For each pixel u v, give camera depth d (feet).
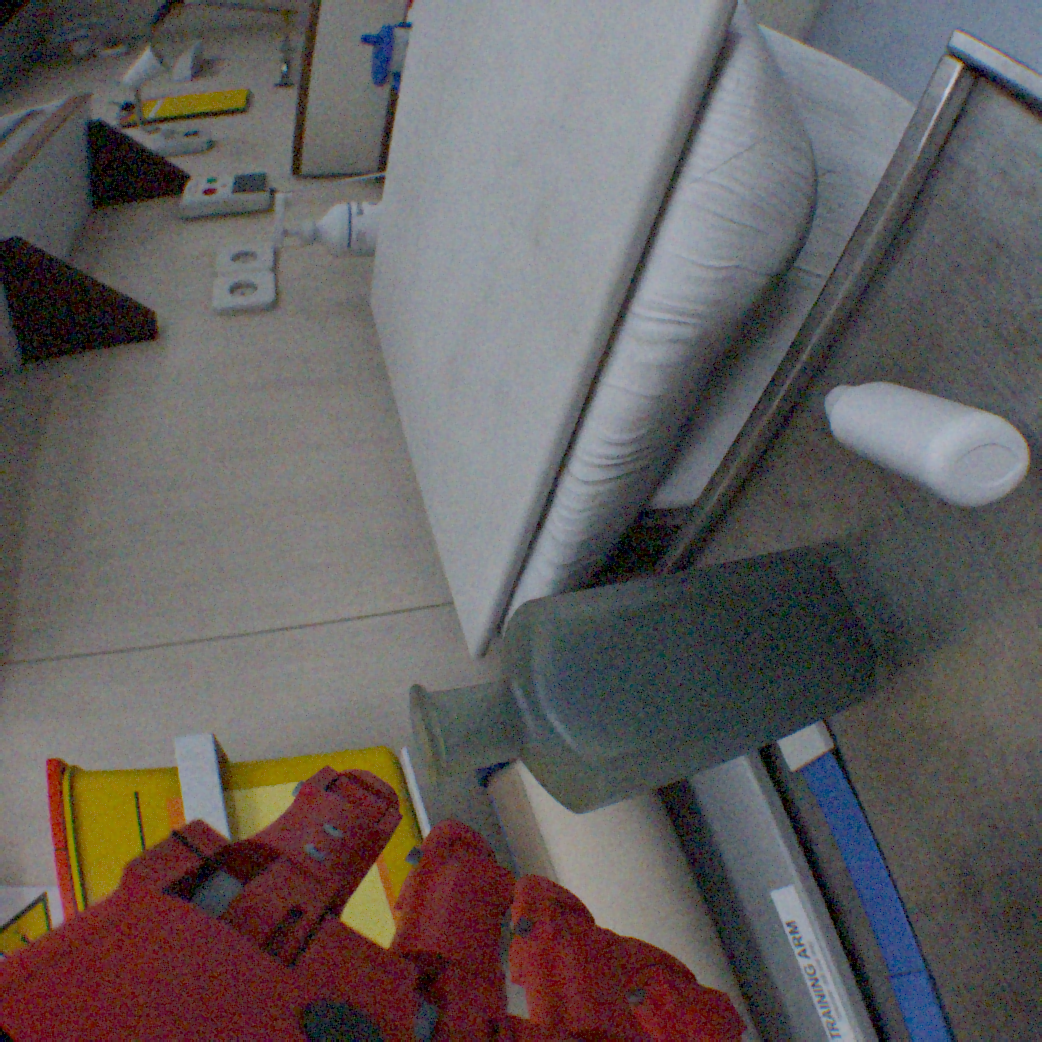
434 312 1.439
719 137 0.593
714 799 1.066
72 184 2.201
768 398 0.864
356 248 2.306
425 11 1.312
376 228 2.276
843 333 0.758
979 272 0.544
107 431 1.791
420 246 1.505
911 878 0.694
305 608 1.628
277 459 1.903
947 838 0.642
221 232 2.651
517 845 1.012
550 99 0.788
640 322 0.798
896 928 0.703
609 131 0.671
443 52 1.203
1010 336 0.527
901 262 0.644
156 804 0.769
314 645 1.572
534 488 1.032
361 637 1.622
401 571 1.775
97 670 1.341
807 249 0.928
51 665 1.298
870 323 0.712
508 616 1.378
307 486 1.870
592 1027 0.174
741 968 0.993
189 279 2.371
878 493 0.746
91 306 1.847
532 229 0.905
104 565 1.518
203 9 5.921
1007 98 0.428
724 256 0.700
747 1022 0.802
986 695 0.602
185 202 2.586
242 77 4.499
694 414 1.155
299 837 0.201
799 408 0.860
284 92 4.265
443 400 1.442
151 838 0.734
